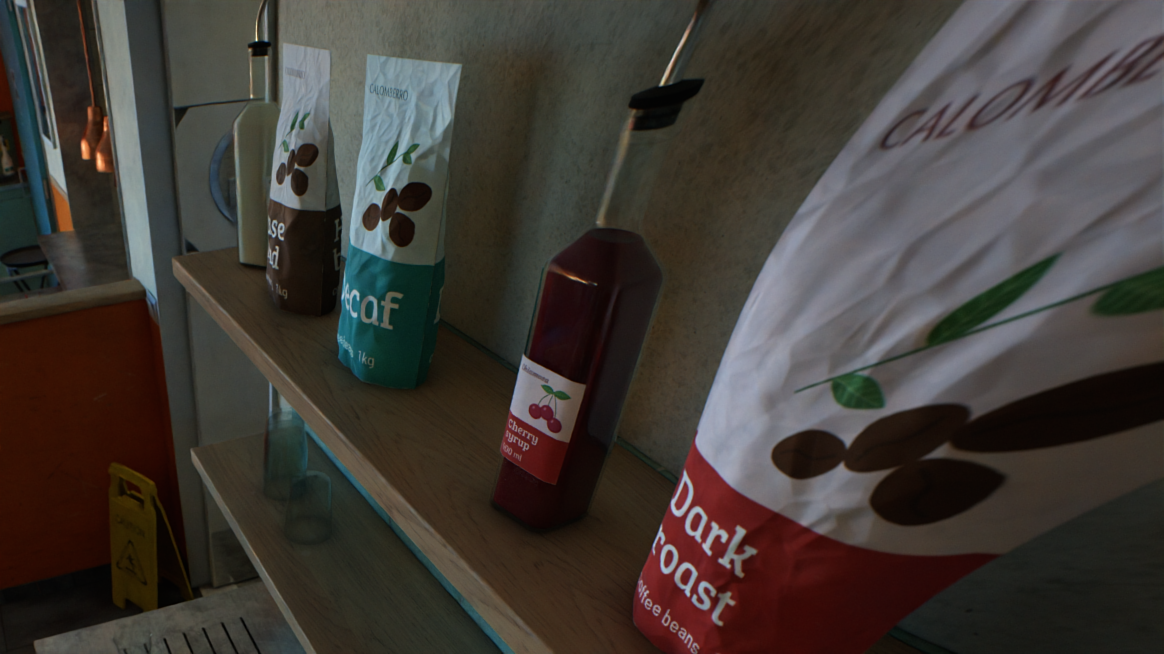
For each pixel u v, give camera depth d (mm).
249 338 822
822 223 318
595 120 549
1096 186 279
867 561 321
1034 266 281
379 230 630
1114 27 281
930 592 326
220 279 968
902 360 295
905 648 429
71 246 3304
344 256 1011
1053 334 276
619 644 445
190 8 1653
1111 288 272
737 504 357
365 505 1122
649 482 570
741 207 466
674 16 494
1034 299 280
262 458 1243
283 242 817
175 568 2850
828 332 311
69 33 2957
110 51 1924
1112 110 280
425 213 589
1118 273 272
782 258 331
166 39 1678
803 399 321
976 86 294
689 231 500
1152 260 270
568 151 579
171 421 2457
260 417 2504
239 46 1731
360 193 643
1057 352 276
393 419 665
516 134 628
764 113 453
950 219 294
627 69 521
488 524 541
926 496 299
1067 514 297
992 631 413
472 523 543
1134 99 278
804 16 442
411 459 613
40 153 3854
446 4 673
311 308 848
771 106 450
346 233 986
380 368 701
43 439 2575
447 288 804
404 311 652
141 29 1684
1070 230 279
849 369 307
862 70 422
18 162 5042
